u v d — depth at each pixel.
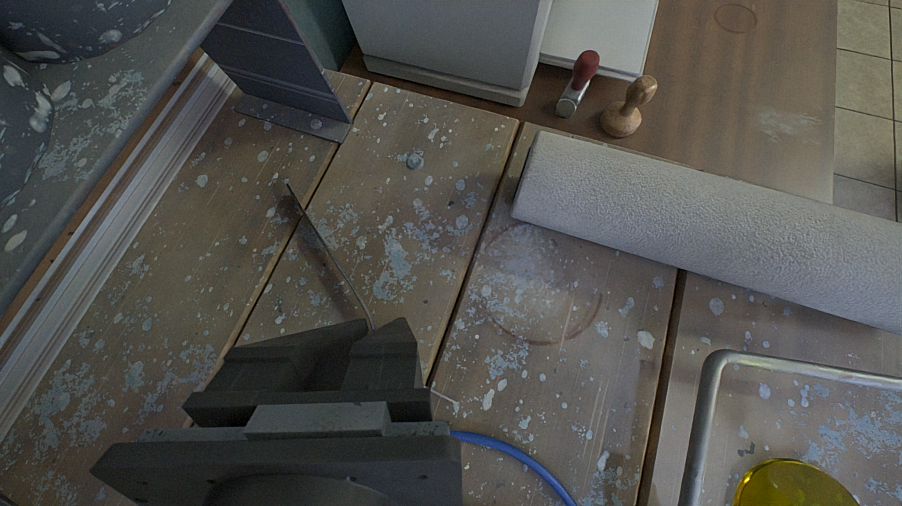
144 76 0.114
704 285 0.203
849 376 0.156
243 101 0.269
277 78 0.228
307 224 0.234
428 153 0.246
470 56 0.347
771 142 0.369
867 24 1.306
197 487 0.083
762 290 0.174
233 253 0.231
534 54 0.324
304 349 0.117
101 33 0.114
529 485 0.177
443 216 0.229
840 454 0.172
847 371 0.158
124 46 0.119
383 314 0.211
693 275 0.205
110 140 0.106
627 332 0.198
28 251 0.095
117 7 0.112
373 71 0.428
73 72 0.117
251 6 0.168
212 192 0.248
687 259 0.172
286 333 0.212
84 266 0.215
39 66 0.119
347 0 0.332
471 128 0.250
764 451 0.175
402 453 0.077
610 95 0.403
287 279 0.223
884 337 0.187
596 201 0.168
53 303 0.205
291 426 0.083
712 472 0.173
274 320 0.215
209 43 0.217
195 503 0.089
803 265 0.153
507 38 0.310
